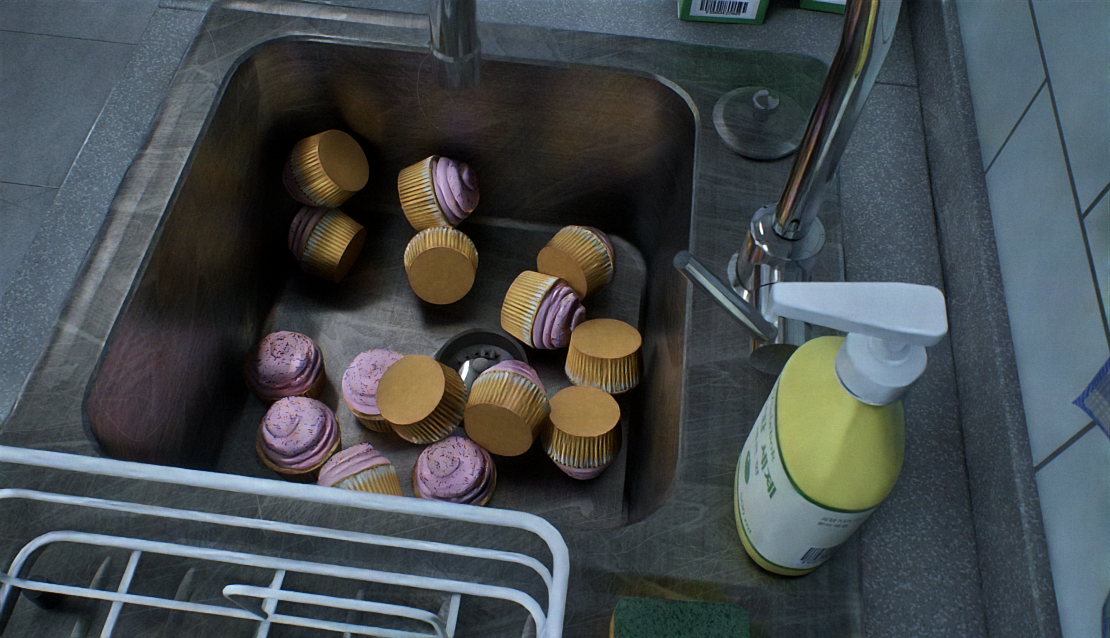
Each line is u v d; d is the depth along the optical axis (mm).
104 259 571
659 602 441
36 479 495
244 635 461
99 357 536
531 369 674
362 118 745
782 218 512
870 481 380
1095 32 453
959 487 509
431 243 735
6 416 517
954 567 485
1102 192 429
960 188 576
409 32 690
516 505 685
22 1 1982
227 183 673
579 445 654
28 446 505
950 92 613
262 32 686
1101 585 393
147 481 496
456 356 749
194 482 376
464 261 739
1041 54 509
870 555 487
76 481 495
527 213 814
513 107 716
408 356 653
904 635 465
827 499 386
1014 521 455
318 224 747
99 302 556
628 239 814
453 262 738
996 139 555
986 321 515
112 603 467
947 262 583
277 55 692
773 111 625
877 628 467
